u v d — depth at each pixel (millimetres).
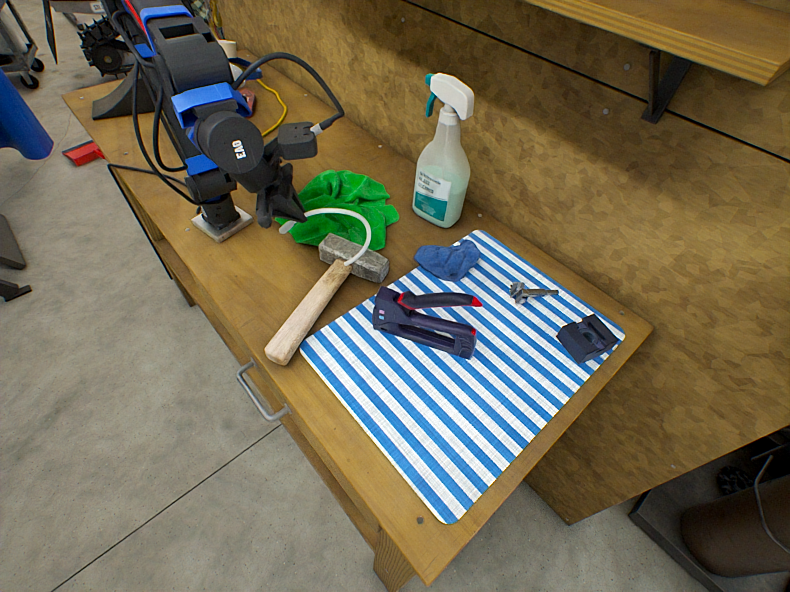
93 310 1750
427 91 859
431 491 528
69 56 3275
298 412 589
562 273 788
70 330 1683
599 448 1004
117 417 1466
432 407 601
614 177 648
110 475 1344
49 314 1727
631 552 1276
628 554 1272
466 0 691
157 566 1196
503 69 702
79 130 2614
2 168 2332
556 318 716
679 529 1204
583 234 742
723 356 656
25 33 2944
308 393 607
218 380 1574
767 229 530
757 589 1119
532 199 790
